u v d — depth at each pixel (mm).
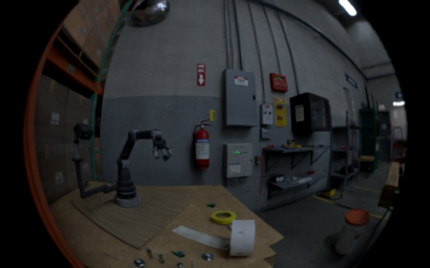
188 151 1707
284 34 2122
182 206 834
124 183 730
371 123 2340
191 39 1712
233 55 1788
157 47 1605
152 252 395
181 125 1690
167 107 1652
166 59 1639
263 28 2003
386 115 2687
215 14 1796
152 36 1579
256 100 1918
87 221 437
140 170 1569
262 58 1963
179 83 1683
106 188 633
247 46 1908
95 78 1263
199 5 1732
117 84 1489
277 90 1980
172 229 594
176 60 1670
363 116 2659
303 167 2133
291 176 2066
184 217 730
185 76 1700
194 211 813
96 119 7448
